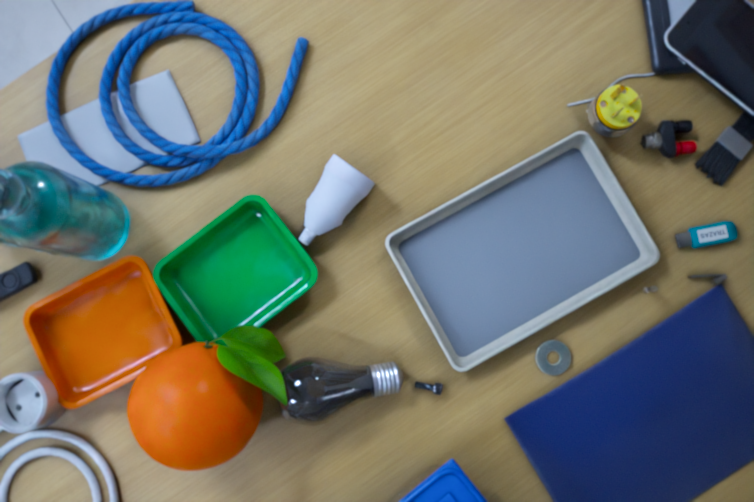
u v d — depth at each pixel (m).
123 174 0.591
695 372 0.549
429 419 0.575
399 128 0.603
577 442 0.548
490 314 0.581
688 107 0.602
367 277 0.589
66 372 0.579
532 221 0.589
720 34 0.588
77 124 0.605
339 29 0.614
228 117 0.596
